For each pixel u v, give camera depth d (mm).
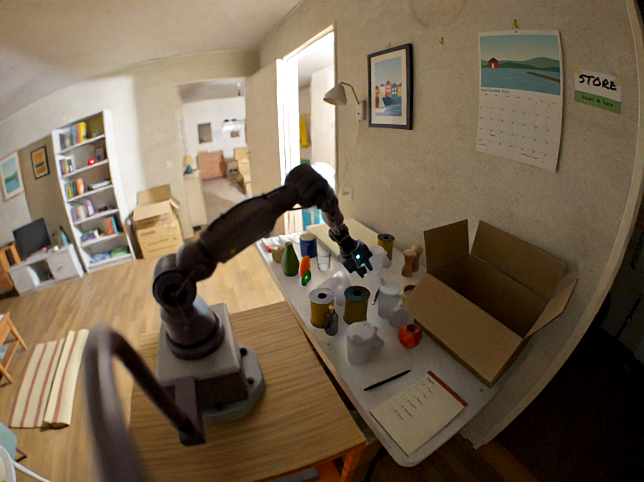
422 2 615
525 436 837
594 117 310
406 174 1073
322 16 1214
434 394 530
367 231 1343
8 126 1096
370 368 633
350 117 1328
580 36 223
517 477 645
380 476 847
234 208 400
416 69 813
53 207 2012
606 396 776
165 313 385
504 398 749
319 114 4414
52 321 1525
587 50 230
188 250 374
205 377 390
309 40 1443
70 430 739
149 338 659
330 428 458
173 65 2148
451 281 792
